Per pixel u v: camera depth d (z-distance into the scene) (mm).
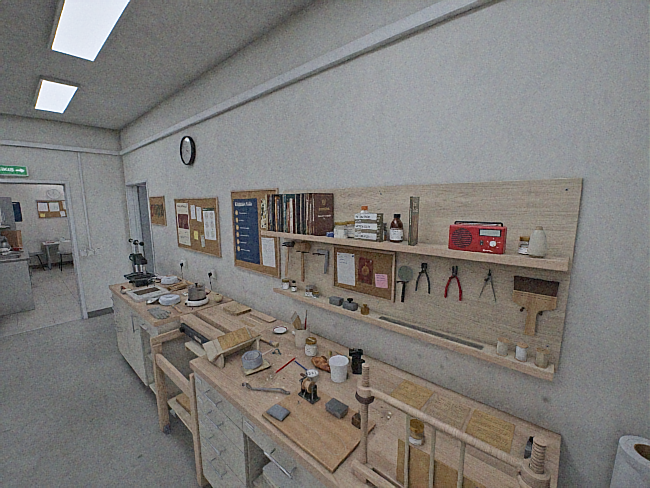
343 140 1649
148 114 3641
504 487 862
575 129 982
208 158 2726
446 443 1027
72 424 2325
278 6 1707
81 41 1979
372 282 1594
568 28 962
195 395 1709
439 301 1362
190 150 2907
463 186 1232
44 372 3046
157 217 3811
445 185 1282
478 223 1140
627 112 894
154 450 2084
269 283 2298
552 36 992
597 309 998
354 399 1329
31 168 3872
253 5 1695
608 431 1013
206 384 1579
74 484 1819
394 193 1454
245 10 1740
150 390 2761
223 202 2633
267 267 2270
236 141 2377
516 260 957
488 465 937
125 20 1815
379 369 1567
